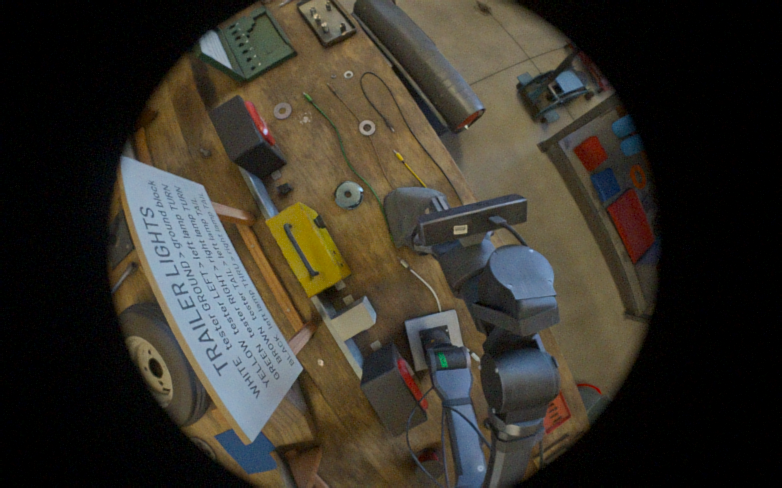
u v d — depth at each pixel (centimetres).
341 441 63.1
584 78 145.3
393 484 62.6
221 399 24.4
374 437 63.2
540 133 153.6
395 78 66.5
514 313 19.0
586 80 145.2
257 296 43.8
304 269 51.7
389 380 49.0
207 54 49.9
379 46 117.9
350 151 65.7
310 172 65.5
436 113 114.6
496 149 153.1
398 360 54.6
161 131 66.0
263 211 64.8
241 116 50.8
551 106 140.2
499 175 152.5
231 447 62.7
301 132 65.9
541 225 151.6
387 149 65.8
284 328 64.2
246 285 42.4
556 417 63.1
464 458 34.8
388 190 65.4
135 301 64.2
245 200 65.3
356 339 64.1
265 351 37.1
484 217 25.9
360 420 63.4
